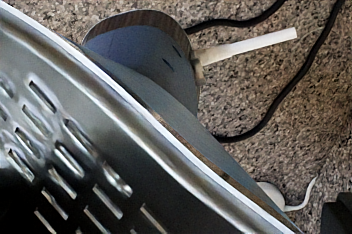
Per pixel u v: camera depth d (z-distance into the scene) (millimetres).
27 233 100
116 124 85
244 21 685
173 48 276
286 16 706
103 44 265
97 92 86
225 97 735
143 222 87
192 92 278
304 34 727
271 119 777
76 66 88
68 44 90
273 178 832
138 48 243
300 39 729
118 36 274
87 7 619
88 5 618
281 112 777
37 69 89
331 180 835
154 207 85
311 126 807
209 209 80
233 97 739
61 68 87
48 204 96
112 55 236
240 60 715
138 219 87
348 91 798
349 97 804
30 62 90
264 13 688
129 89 94
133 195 86
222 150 127
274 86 752
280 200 830
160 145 84
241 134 771
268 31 708
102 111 85
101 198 90
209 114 740
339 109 809
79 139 89
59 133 90
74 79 87
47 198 95
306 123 801
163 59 243
